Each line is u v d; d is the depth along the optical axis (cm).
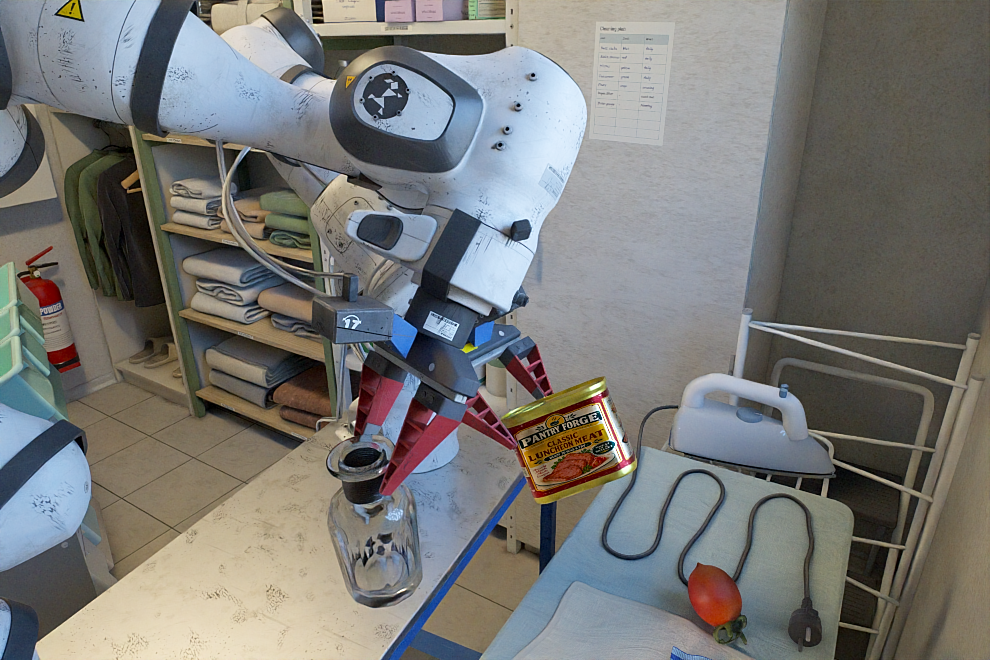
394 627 78.2
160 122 52.0
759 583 84.1
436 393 44.9
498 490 102.0
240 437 275.3
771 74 125.4
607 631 77.4
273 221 223.5
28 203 273.0
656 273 151.7
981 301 160.8
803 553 88.9
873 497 165.3
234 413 293.0
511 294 47.8
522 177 45.6
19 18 46.9
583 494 185.6
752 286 146.9
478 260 45.3
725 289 144.4
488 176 45.6
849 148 166.5
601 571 86.3
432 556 89.0
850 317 180.1
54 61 47.5
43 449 46.6
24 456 45.6
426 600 82.5
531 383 64.6
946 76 151.0
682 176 141.0
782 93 132.2
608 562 87.8
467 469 107.0
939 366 172.5
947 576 121.0
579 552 89.5
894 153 161.7
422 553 89.6
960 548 115.6
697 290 147.9
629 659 73.8
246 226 235.5
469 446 113.1
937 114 154.4
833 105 165.1
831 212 173.7
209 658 74.2
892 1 151.5
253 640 76.5
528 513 199.5
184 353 277.4
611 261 156.6
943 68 150.8
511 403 191.1
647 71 137.3
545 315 171.8
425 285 46.4
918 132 157.6
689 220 143.4
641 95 139.6
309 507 98.5
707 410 112.1
